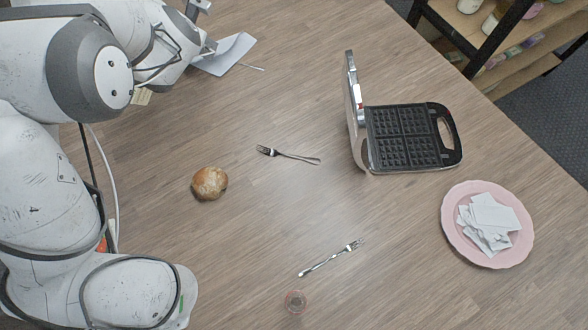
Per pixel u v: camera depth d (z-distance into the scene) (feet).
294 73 3.474
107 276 1.438
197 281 2.617
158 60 2.174
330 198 2.887
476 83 4.916
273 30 3.737
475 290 2.552
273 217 2.825
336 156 3.057
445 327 2.449
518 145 3.070
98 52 1.019
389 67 3.484
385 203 2.858
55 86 0.975
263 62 3.544
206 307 2.536
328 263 2.657
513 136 3.110
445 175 2.957
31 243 1.089
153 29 1.715
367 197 2.884
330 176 2.974
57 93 0.987
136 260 1.536
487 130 3.143
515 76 6.409
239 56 3.566
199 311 2.525
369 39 3.653
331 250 2.699
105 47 1.051
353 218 2.808
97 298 1.395
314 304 2.531
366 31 3.704
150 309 1.430
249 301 2.549
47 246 1.128
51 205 1.079
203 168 2.861
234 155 3.081
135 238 2.771
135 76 1.934
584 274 2.586
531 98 6.810
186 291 2.413
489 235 2.527
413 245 2.704
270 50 3.613
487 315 2.477
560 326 2.437
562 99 6.786
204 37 2.514
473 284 2.570
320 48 3.612
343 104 3.298
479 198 2.702
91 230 1.271
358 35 3.681
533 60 5.078
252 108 3.298
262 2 3.931
